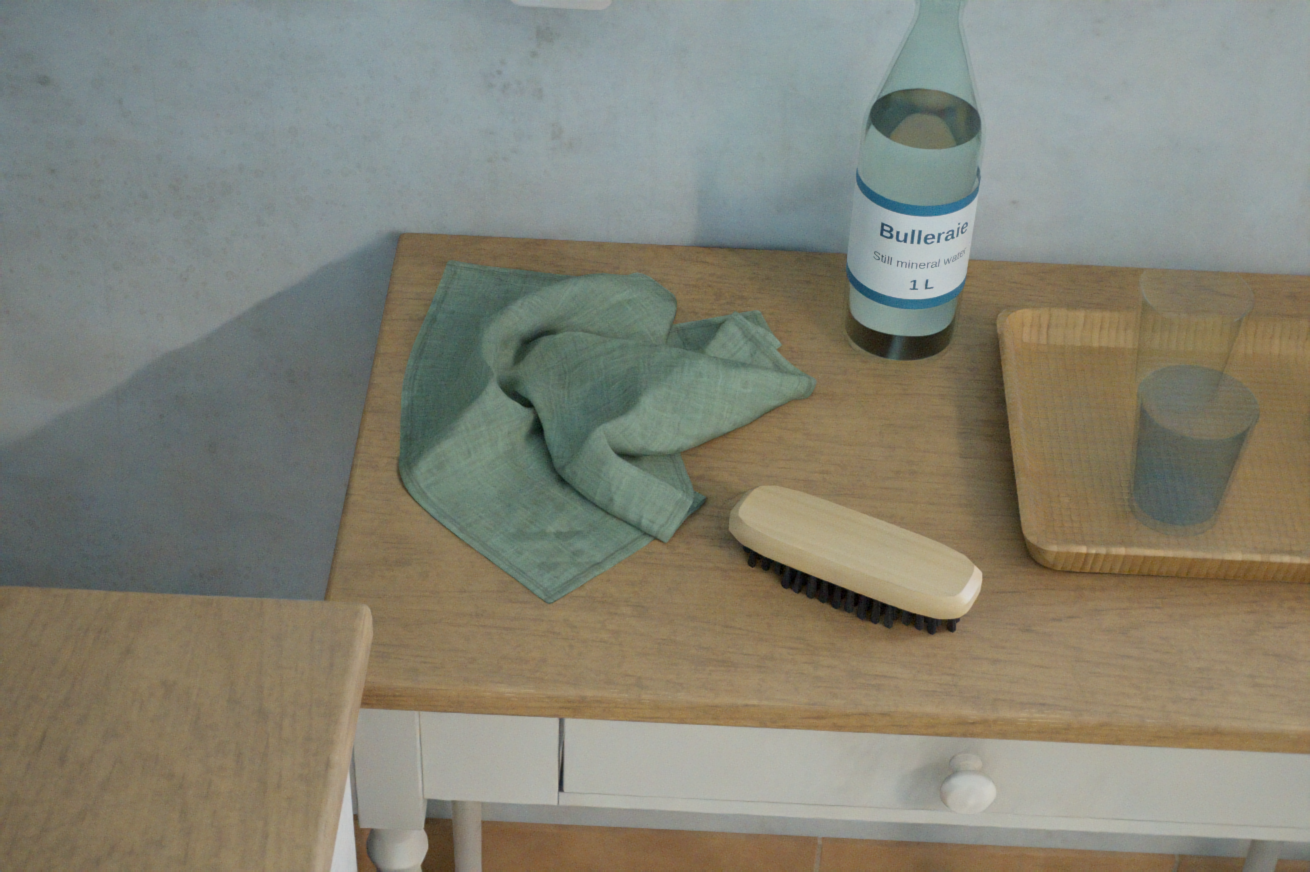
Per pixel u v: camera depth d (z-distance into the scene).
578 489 1.492
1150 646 1.415
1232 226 1.706
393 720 1.424
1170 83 1.629
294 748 1.171
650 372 1.548
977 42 1.613
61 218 1.737
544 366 1.591
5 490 1.919
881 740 1.426
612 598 1.431
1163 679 1.395
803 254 1.711
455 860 2.127
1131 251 1.723
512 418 1.518
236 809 1.140
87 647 1.219
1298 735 1.370
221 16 1.620
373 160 1.694
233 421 1.862
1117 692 1.385
